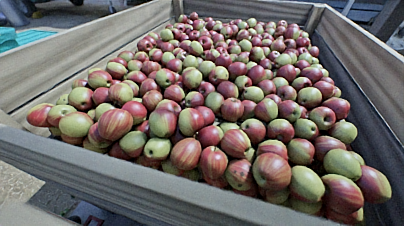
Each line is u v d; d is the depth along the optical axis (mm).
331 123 361
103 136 311
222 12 1042
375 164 381
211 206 140
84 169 169
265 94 461
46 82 453
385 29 760
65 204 794
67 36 481
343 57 596
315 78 505
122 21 672
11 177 883
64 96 429
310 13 902
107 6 4280
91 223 733
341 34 638
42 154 177
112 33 636
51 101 475
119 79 571
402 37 1870
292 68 510
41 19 3305
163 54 613
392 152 346
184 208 168
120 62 545
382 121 393
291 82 527
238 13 1020
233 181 289
